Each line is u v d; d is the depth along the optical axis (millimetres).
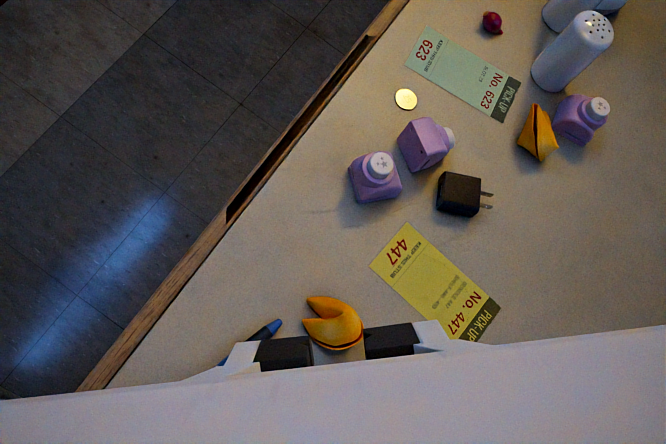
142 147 1574
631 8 792
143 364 535
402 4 713
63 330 1402
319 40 1786
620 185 702
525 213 663
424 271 617
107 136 1563
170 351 543
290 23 1783
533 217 664
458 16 726
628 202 697
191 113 1631
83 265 1455
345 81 667
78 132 1550
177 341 547
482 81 704
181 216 1541
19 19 1608
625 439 51
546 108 712
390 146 653
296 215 607
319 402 67
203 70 1677
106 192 1519
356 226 617
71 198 1496
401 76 683
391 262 612
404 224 627
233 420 65
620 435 52
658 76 766
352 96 661
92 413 71
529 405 60
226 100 1665
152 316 548
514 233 653
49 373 1368
